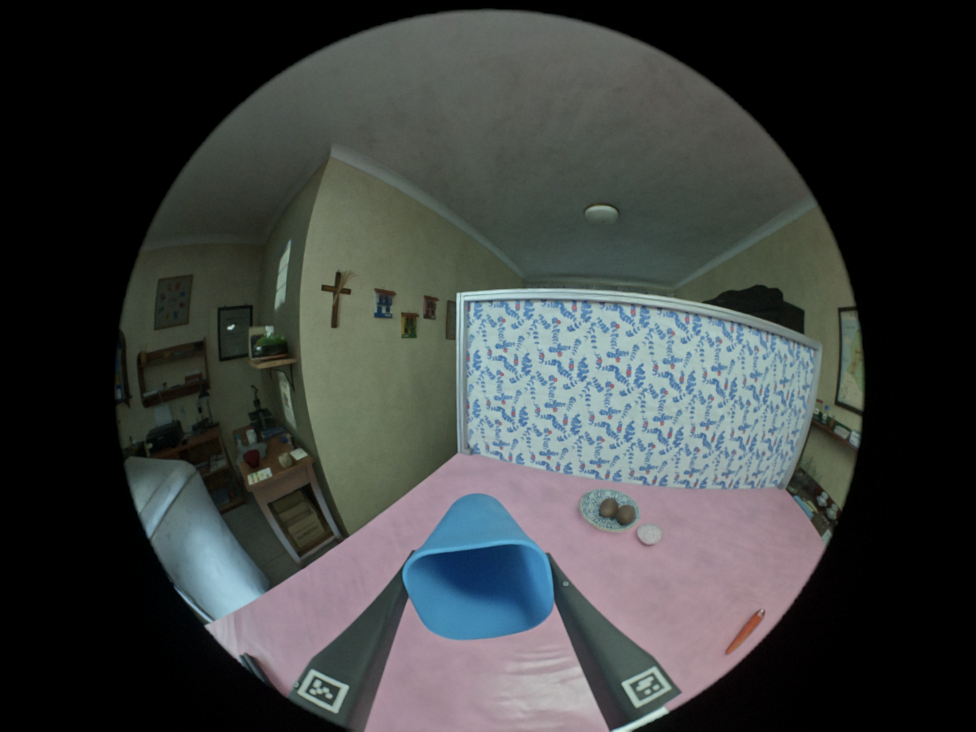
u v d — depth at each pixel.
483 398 0.870
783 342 0.310
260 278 1.288
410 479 1.698
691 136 0.285
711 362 0.493
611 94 0.274
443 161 0.936
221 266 0.850
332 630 0.169
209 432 0.834
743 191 0.375
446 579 0.104
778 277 0.546
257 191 0.558
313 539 0.935
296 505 0.978
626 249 2.049
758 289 0.689
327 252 0.847
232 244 0.874
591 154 0.757
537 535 0.503
